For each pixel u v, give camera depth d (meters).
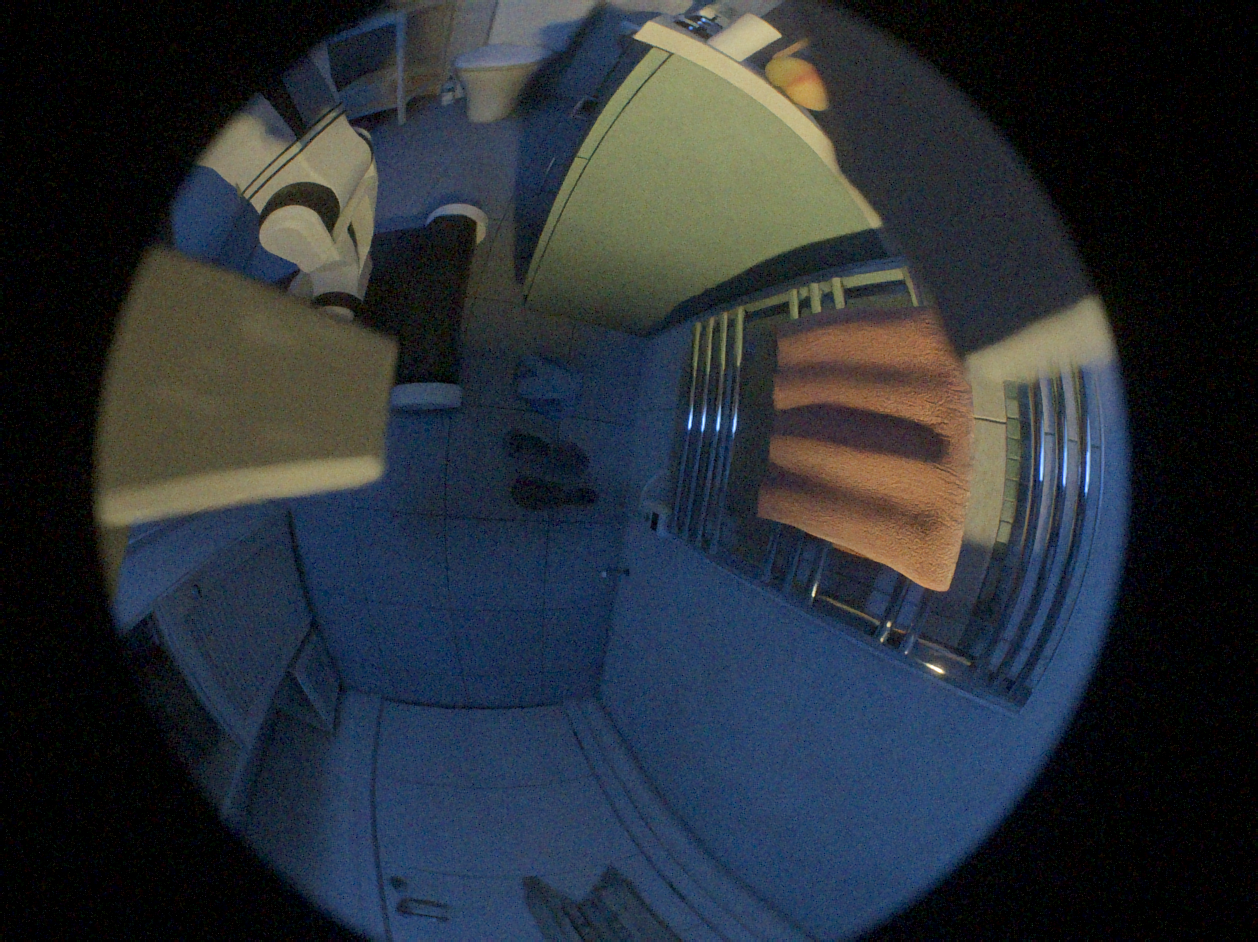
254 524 0.316
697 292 0.569
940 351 0.127
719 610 0.570
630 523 0.980
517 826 0.359
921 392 0.163
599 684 1.106
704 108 0.099
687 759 0.527
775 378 0.354
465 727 0.752
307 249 0.113
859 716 0.210
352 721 0.477
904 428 0.192
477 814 0.360
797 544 0.329
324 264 0.171
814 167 0.126
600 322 0.848
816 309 0.293
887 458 0.204
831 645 0.315
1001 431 0.084
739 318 0.440
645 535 0.887
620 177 0.251
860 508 0.239
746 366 0.539
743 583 0.522
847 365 0.254
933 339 0.132
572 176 0.252
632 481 0.970
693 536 0.560
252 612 0.213
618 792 0.570
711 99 0.081
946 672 0.085
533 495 0.822
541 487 0.830
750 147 0.141
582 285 0.612
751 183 0.207
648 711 0.742
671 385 0.794
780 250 0.332
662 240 0.399
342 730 0.399
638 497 0.925
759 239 0.325
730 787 0.363
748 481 0.530
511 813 0.411
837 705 0.258
